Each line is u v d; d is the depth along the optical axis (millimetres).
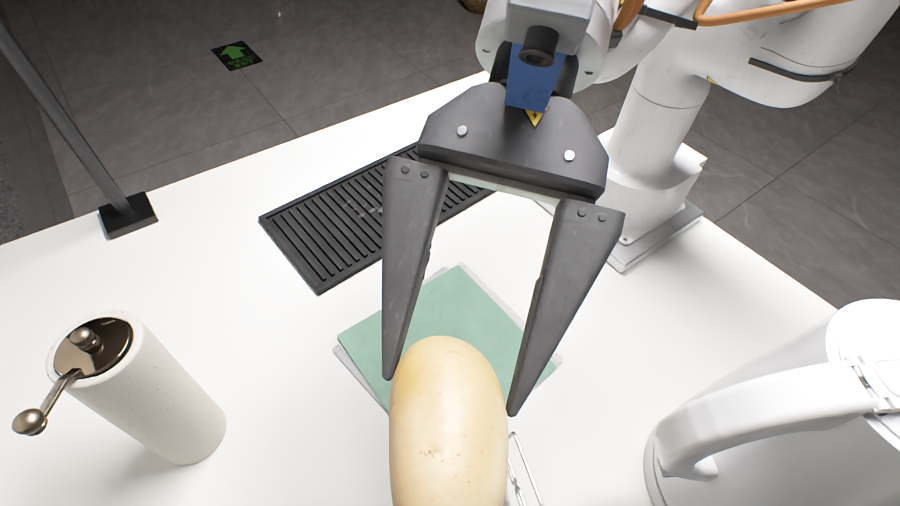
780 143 2196
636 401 483
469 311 542
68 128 508
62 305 536
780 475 296
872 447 245
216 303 544
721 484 339
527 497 422
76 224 615
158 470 427
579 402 481
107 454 435
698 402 291
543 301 243
